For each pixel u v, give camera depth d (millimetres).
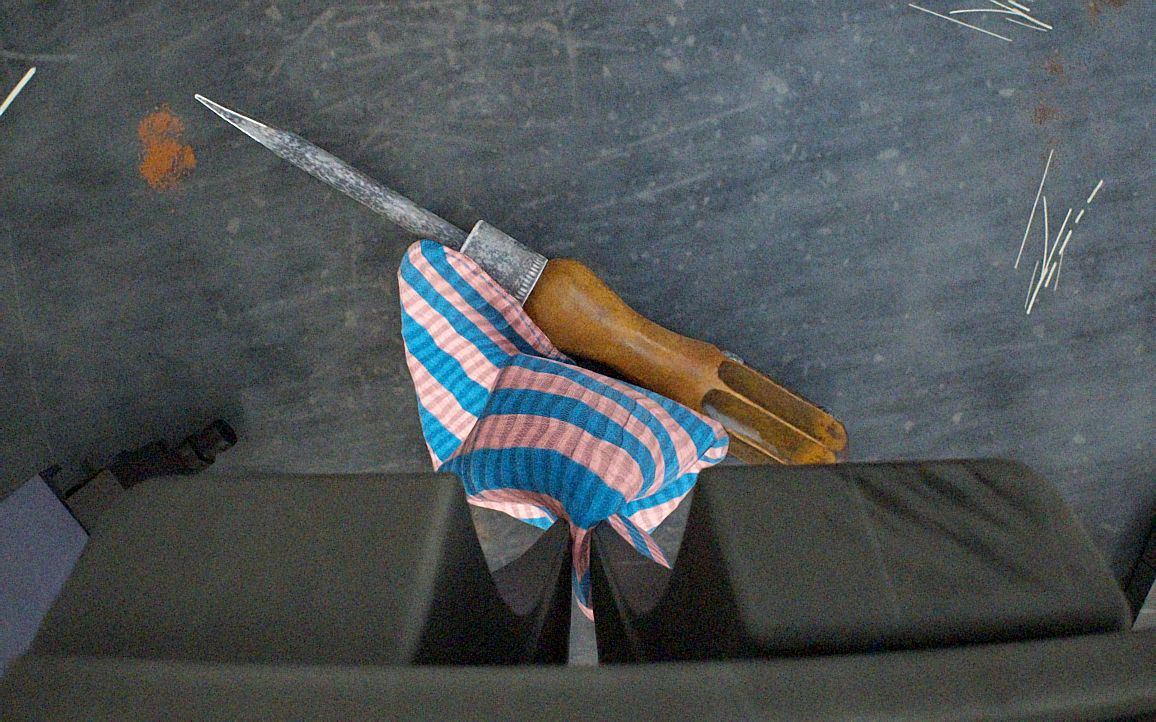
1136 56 193
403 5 198
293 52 202
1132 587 240
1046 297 215
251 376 231
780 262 215
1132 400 223
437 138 208
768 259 215
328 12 199
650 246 215
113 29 201
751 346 223
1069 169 204
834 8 194
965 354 221
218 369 231
